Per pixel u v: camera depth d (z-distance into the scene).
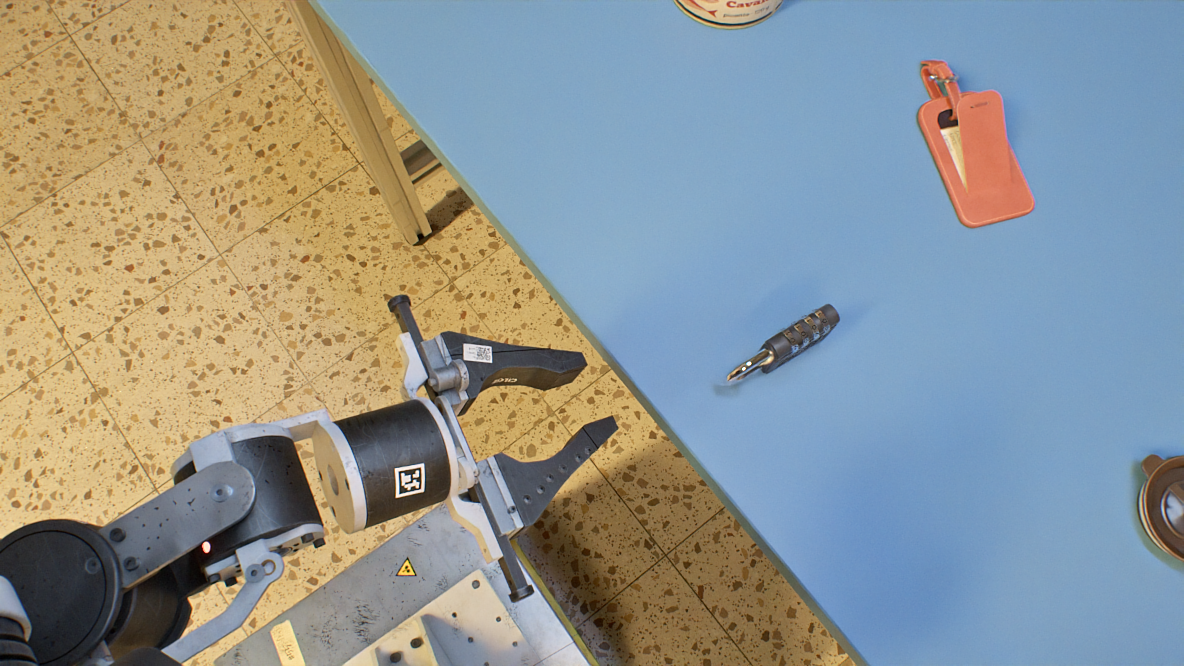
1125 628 0.563
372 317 1.468
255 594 0.356
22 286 1.478
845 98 0.683
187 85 1.604
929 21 0.707
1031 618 0.565
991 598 0.568
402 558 0.890
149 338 1.452
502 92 0.681
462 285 1.488
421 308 1.474
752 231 0.647
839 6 0.710
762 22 0.704
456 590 0.872
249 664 0.857
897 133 0.674
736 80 0.687
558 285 0.632
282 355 1.446
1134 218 0.655
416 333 0.465
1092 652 0.558
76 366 1.436
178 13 1.653
